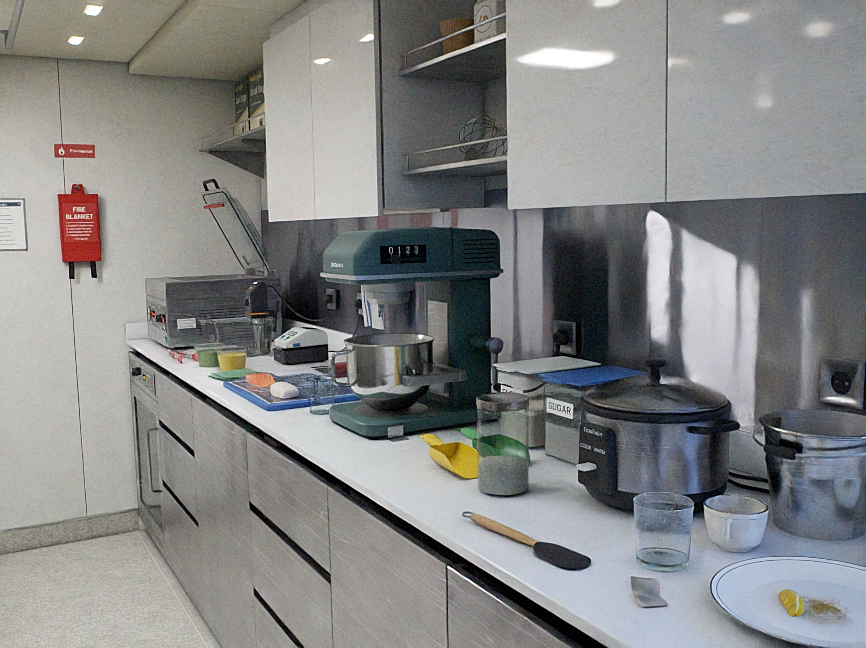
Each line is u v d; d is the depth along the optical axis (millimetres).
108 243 3786
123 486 3917
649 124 1335
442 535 1335
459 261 2022
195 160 3945
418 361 1993
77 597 3231
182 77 3879
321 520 1822
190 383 2785
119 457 3896
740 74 1173
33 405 3691
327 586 1820
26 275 3630
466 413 2042
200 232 3988
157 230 3888
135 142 3803
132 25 3078
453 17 2275
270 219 2978
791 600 1028
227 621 2617
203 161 3963
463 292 2071
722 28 1194
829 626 978
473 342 2080
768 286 1557
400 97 2218
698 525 1345
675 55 1276
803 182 1098
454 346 2076
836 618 995
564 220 2070
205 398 2833
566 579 1149
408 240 1949
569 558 1200
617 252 1911
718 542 1233
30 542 3732
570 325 2054
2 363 3614
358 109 2277
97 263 3771
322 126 2504
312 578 1900
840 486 1240
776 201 1528
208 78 3916
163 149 3868
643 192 1358
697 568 1175
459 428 1859
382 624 1580
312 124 2576
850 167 1037
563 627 1468
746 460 1617
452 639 1344
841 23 1032
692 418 1343
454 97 2299
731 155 1198
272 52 2841
